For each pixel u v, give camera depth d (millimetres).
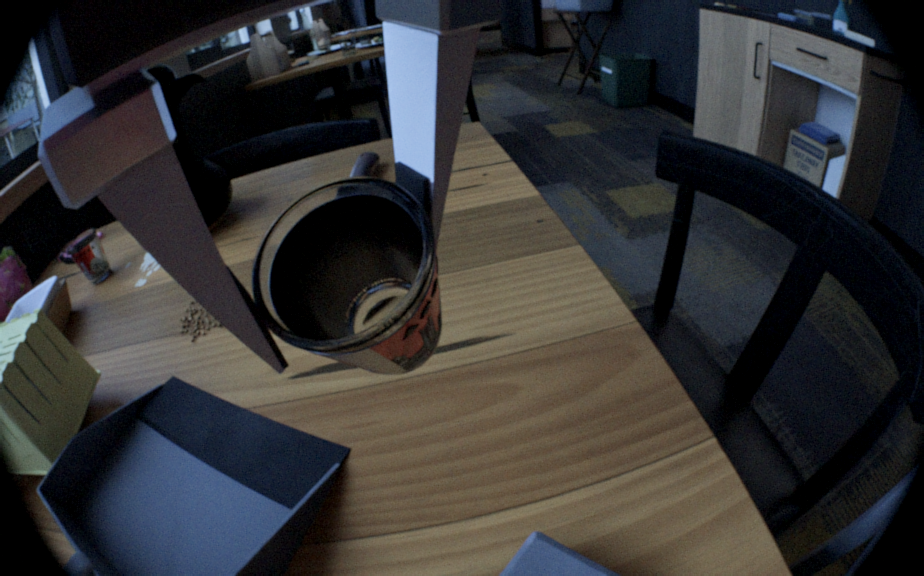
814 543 595
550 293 292
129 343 305
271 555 149
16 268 333
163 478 194
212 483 193
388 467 202
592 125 2706
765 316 458
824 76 1065
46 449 169
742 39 1431
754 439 432
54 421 186
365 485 194
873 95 938
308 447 213
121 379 270
